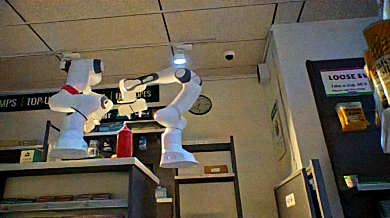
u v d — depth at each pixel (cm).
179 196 374.0
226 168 350.6
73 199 188.9
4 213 188.9
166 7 306.8
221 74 434.9
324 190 220.5
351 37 324.0
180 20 325.5
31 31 334.0
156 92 433.9
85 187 191.4
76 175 195.1
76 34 341.1
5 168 180.8
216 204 367.7
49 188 193.1
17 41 349.4
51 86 450.8
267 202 363.7
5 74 415.4
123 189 188.8
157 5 303.6
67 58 360.4
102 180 192.3
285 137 324.5
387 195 252.1
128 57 387.2
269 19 328.7
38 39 347.3
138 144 405.7
